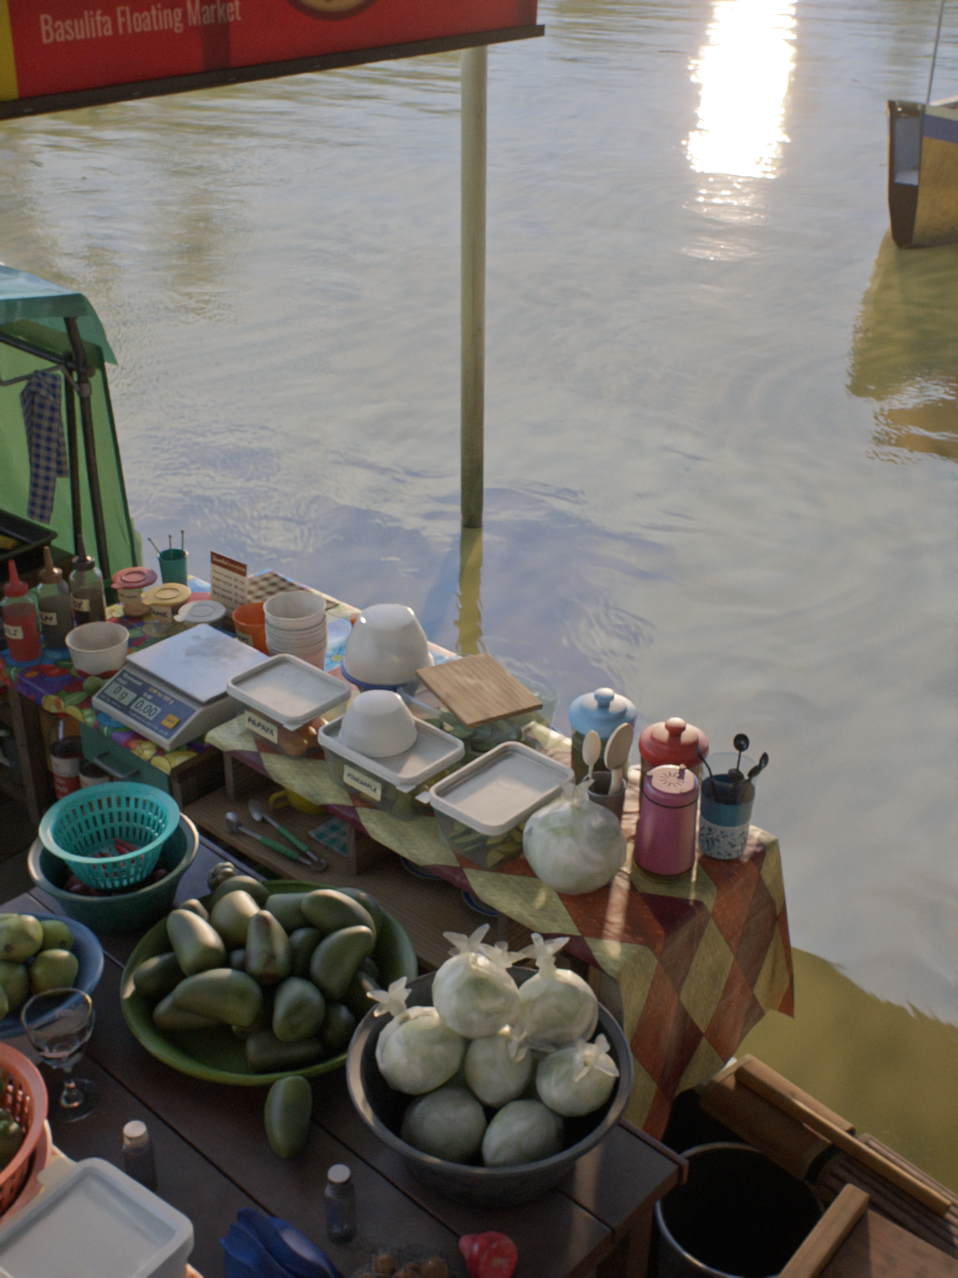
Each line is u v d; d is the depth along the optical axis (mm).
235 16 1882
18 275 3084
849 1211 1920
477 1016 1712
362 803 2388
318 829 2546
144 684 2688
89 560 2924
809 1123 2277
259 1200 1732
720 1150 2309
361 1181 1758
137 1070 1911
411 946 2049
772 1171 2298
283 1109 1780
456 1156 1727
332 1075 1907
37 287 3008
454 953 2282
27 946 1893
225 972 1908
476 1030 1722
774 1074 2395
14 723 2965
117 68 1762
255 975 1916
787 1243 2321
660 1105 2252
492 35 2278
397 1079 1756
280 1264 1623
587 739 2241
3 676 2874
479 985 1731
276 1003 1885
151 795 2200
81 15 1699
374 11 2073
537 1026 1790
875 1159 2205
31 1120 1511
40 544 3239
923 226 9327
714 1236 2397
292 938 1995
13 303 2865
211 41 1863
